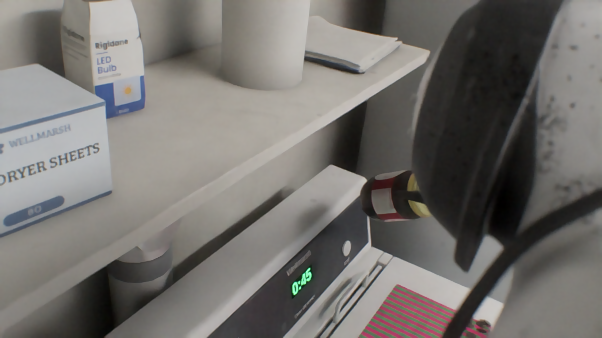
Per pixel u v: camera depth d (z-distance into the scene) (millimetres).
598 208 147
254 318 822
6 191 379
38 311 713
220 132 577
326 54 798
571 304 129
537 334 134
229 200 1038
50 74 445
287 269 887
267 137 579
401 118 1141
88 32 522
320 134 1298
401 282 1093
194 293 775
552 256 150
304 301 949
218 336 752
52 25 588
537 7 193
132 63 569
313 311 991
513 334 143
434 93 202
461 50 197
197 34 796
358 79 769
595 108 170
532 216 174
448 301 1060
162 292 779
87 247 394
